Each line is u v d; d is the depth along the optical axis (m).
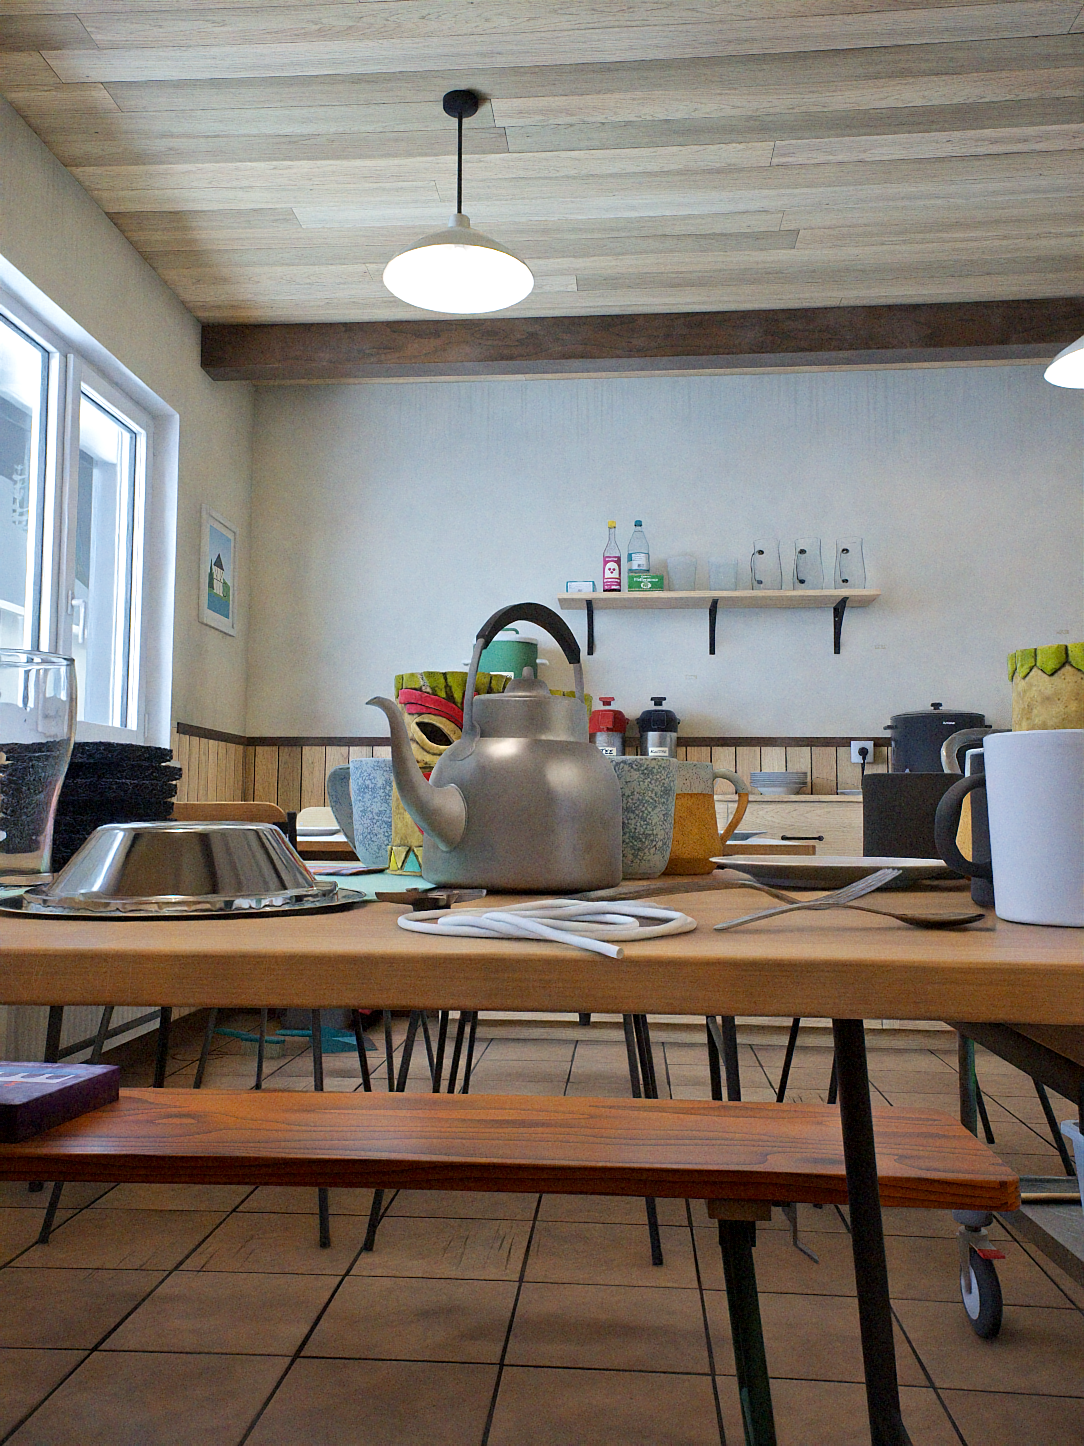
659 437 4.832
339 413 4.954
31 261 3.156
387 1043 2.939
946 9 2.687
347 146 3.219
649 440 4.834
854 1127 1.070
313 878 0.659
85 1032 3.239
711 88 2.962
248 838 0.627
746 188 3.417
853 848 4.184
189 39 2.799
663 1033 4.212
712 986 0.429
